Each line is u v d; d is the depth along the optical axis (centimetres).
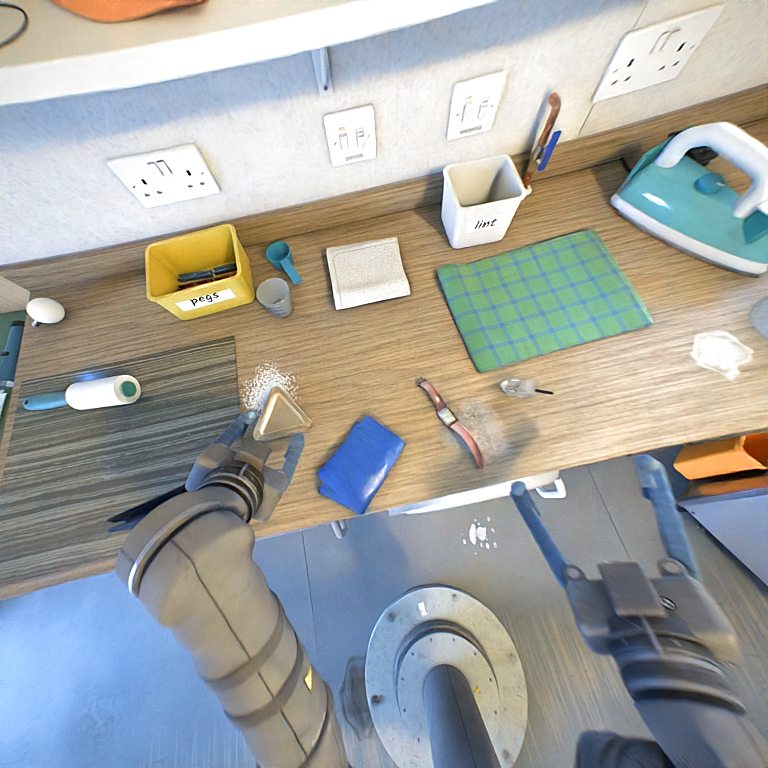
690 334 58.5
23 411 63.6
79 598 135.3
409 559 130.2
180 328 67.7
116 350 67.1
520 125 63.2
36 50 28.9
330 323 65.2
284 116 53.6
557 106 57.9
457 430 53.9
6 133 49.9
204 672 26.7
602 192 70.9
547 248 65.4
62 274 71.0
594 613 29.0
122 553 24.5
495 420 56.0
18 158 52.8
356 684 118.0
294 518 53.3
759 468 107.4
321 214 69.9
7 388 72.9
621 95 62.8
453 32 48.8
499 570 126.4
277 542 136.3
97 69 29.0
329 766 31.7
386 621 119.7
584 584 30.8
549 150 61.8
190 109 50.5
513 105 59.6
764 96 68.7
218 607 25.4
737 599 118.7
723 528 114.4
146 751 117.4
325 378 61.3
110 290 72.5
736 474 115.4
